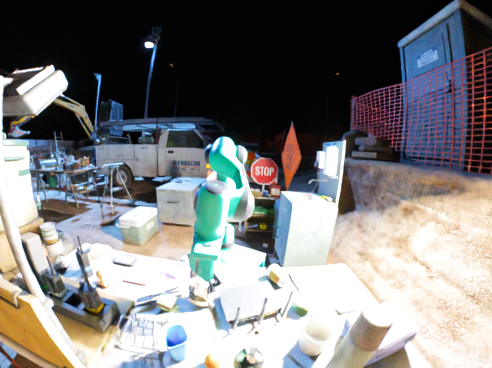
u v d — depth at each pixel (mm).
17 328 164
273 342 401
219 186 437
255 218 3085
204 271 464
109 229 2298
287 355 355
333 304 537
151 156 4652
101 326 313
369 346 208
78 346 249
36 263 172
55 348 168
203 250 405
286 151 3269
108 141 4724
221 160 652
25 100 137
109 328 337
